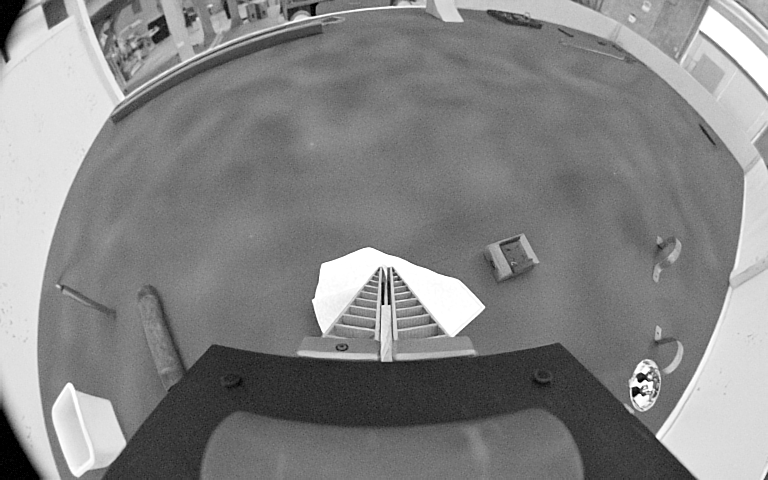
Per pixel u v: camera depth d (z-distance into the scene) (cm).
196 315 28.7
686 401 23.4
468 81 65.2
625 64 125.4
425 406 5.4
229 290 31.6
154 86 60.0
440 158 47.5
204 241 35.0
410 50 74.9
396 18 98.7
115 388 17.7
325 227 38.3
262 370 6.0
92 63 37.2
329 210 39.9
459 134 51.7
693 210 50.1
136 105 59.2
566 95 69.8
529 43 96.9
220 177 42.2
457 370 6.9
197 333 27.4
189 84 65.6
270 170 43.6
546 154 51.4
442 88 61.6
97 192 37.7
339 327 10.4
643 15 542.4
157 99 62.3
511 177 46.6
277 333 29.6
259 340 28.7
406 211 40.8
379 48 74.8
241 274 33.1
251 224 37.5
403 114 54.0
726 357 21.2
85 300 17.5
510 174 46.9
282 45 78.5
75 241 28.8
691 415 18.8
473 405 5.4
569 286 35.9
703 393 20.4
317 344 8.2
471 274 36.1
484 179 45.6
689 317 32.8
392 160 46.3
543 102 64.2
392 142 48.9
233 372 5.4
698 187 57.6
